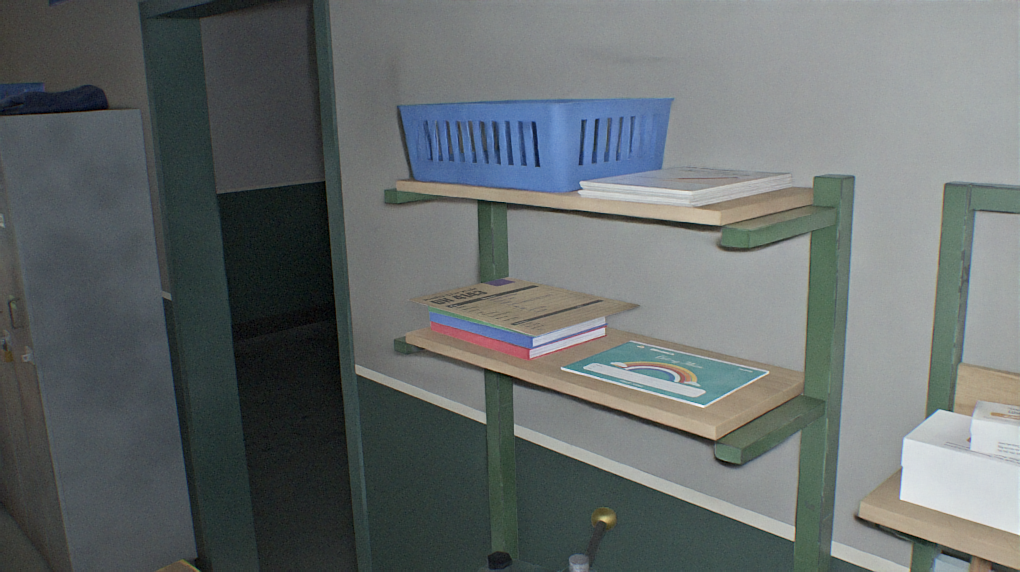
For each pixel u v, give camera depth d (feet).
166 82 9.021
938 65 3.318
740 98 3.992
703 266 4.315
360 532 7.321
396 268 6.287
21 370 9.566
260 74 20.682
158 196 9.436
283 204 21.622
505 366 4.182
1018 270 3.235
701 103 4.153
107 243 9.339
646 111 4.026
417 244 6.046
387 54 5.915
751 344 4.188
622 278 4.721
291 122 21.450
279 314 21.980
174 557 10.395
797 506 3.906
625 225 4.639
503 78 5.123
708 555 4.615
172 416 10.142
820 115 3.719
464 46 5.325
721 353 4.327
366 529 7.269
